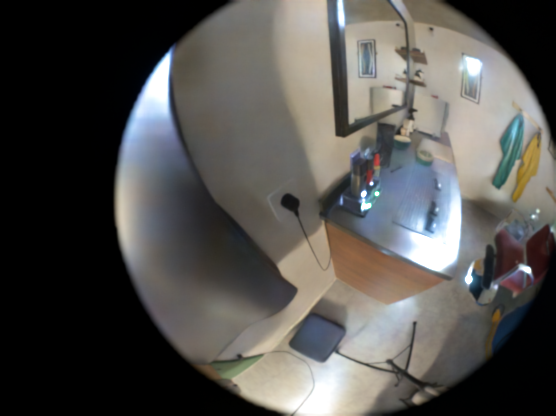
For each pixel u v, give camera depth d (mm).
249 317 186
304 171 355
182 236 75
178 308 59
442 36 494
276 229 341
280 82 194
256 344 400
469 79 699
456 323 568
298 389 282
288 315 598
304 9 98
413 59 791
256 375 309
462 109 1018
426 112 903
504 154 830
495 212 1277
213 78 97
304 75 224
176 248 68
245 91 153
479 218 1328
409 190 506
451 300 755
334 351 615
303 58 196
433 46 689
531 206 635
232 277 133
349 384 355
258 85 165
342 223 424
